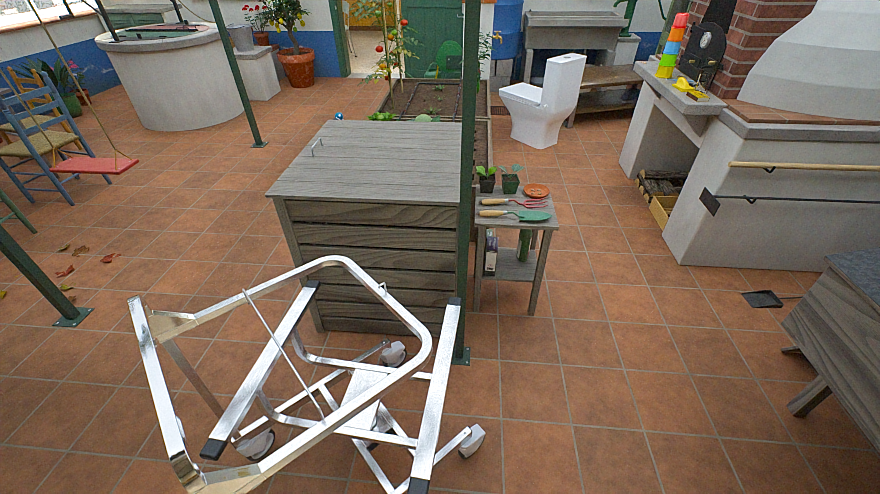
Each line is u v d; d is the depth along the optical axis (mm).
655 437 1604
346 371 1633
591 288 2283
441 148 1807
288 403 1511
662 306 2166
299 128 4271
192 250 2614
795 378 1807
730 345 1955
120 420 1692
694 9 2423
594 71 4284
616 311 2142
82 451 1591
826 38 1797
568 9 4997
